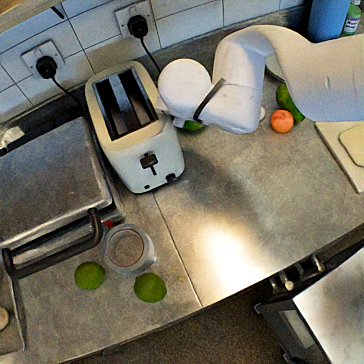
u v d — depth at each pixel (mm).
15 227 579
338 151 703
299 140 746
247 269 630
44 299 648
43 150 653
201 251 659
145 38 752
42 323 624
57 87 762
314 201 674
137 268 614
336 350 543
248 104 391
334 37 837
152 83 631
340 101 243
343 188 678
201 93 392
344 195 670
